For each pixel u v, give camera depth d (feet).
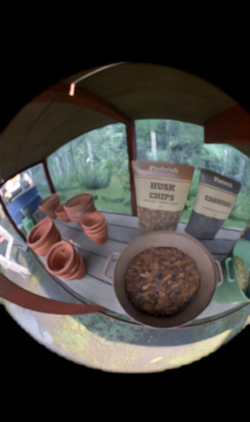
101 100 0.258
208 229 1.157
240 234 1.158
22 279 0.924
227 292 0.337
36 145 0.536
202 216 1.115
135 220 1.819
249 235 0.656
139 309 0.477
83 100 0.165
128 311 0.365
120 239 1.471
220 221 1.000
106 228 1.263
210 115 0.257
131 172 1.481
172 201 1.106
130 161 1.356
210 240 1.259
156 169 0.972
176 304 0.447
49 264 0.637
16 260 1.334
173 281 0.588
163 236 0.863
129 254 0.773
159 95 0.232
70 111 0.285
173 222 1.298
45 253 0.822
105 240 1.371
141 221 1.462
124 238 1.484
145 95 0.257
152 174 1.010
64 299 1.095
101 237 1.214
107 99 0.288
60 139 0.891
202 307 0.283
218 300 0.421
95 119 0.663
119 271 0.632
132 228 1.690
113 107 0.417
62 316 0.711
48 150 1.100
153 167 0.977
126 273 0.751
